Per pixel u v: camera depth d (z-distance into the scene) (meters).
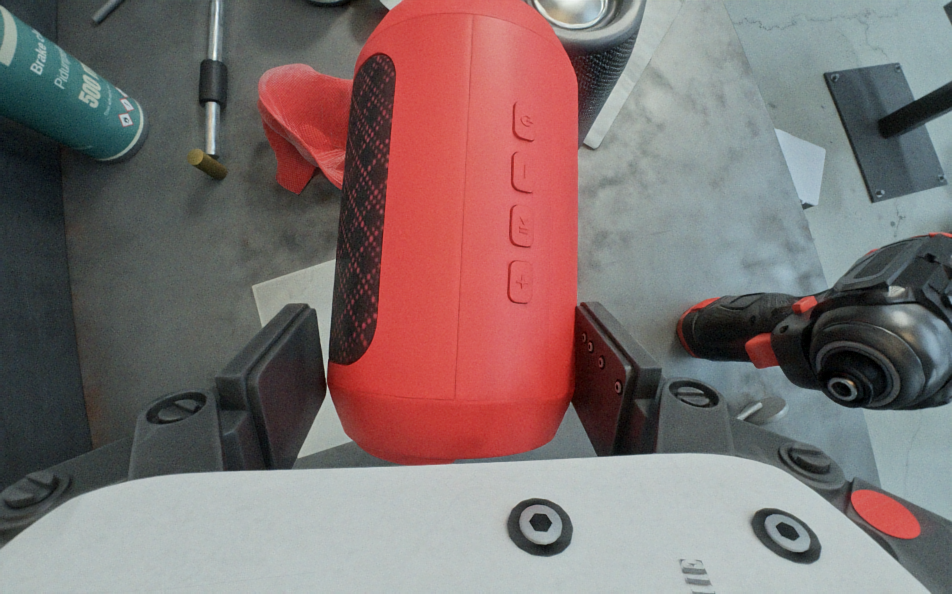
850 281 0.166
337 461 0.310
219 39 0.334
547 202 0.101
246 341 0.318
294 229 0.331
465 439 0.090
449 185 0.092
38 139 0.310
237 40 0.349
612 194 0.344
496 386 0.089
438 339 0.088
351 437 0.102
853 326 0.151
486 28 0.097
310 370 0.103
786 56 1.379
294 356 0.092
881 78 1.375
